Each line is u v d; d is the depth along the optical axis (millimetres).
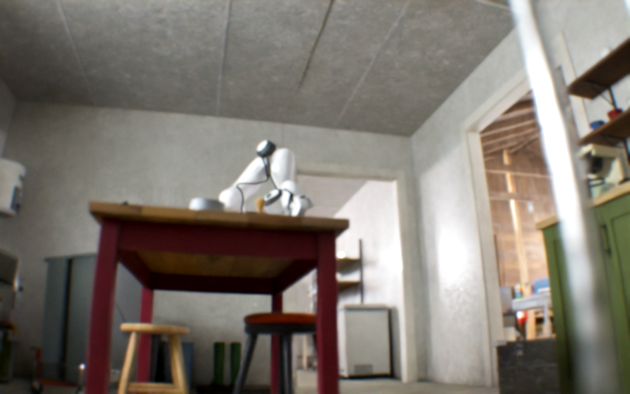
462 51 3572
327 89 4113
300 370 6936
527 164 9609
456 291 3845
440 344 4009
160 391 1666
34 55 3400
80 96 4052
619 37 2272
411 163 4950
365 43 3484
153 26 3198
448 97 4258
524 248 8836
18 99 4022
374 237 5935
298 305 8290
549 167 9686
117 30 3207
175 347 1776
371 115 4585
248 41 3429
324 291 1356
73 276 2516
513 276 8541
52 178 3893
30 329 3407
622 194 1598
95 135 4143
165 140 4316
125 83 3894
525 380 2522
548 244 2012
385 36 3403
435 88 4108
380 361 4852
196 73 3808
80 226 3824
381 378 4829
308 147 4691
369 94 4204
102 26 3149
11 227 3641
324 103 4348
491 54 3571
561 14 2752
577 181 353
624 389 1473
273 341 2229
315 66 3769
